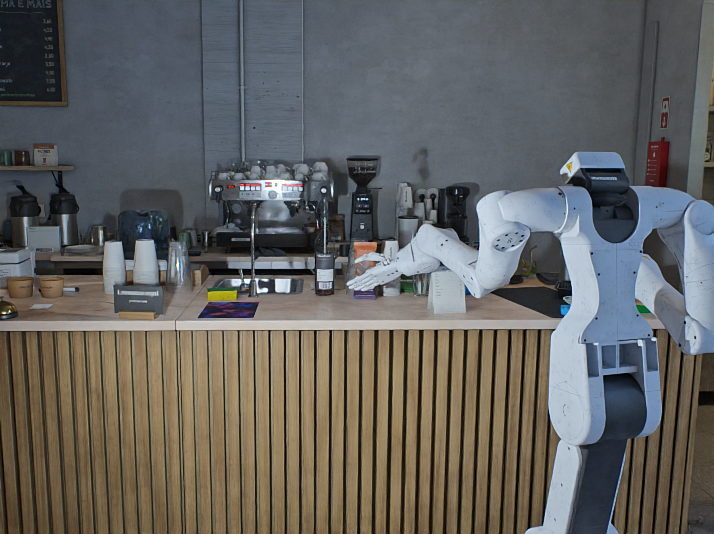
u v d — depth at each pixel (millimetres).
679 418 2266
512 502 2279
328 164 4564
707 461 3487
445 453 2263
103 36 4363
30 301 2336
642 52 4563
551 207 1502
